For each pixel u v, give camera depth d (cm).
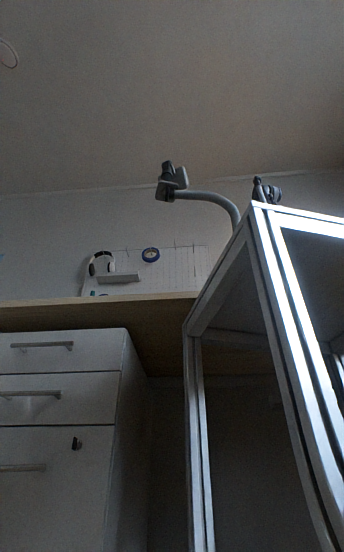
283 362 36.0
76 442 65.7
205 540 55.7
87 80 182.8
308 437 29.6
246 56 172.9
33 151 218.7
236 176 231.4
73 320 94.5
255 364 120.4
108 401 71.7
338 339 85.9
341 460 28.5
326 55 174.2
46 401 73.2
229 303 73.9
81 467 63.7
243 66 176.5
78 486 61.7
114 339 81.7
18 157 222.6
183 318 92.9
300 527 106.0
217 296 65.0
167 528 108.4
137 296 86.2
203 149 215.9
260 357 115.0
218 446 122.2
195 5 158.0
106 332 83.3
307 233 50.2
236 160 222.3
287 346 35.1
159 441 125.5
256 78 181.1
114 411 70.1
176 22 162.2
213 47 169.8
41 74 181.1
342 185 214.3
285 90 186.1
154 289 171.6
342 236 51.3
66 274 189.4
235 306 74.9
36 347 82.8
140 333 101.1
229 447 121.6
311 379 33.5
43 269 194.2
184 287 170.2
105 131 206.7
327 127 203.3
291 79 181.7
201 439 65.0
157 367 124.5
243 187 225.1
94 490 61.0
